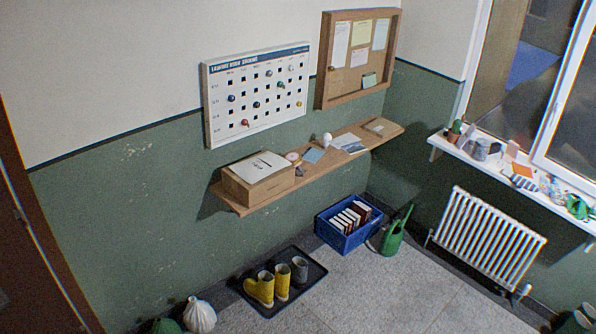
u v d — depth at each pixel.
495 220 2.239
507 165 1.990
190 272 2.028
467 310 2.200
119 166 1.408
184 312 1.964
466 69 2.107
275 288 2.239
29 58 0.961
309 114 2.111
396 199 2.882
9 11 0.848
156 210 1.652
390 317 2.172
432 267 2.533
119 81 1.244
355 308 2.229
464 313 2.181
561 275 1.927
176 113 1.491
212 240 2.034
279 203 2.320
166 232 1.759
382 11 2.013
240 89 1.616
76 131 1.206
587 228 1.531
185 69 1.421
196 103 1.539
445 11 2.007
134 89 1.304
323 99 2.021
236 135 1.732
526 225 2.059
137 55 1.246
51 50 1.005
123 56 1.208
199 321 1.926
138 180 1.507
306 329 2.088
